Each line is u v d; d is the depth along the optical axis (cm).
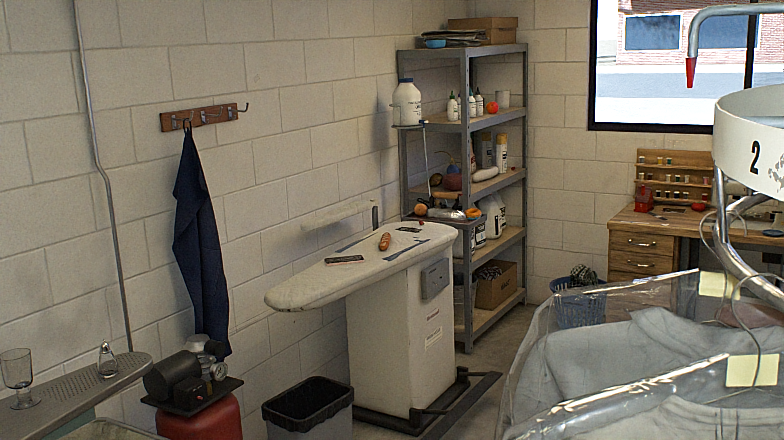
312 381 322.6
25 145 226.3
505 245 458.5
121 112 255.5
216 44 290.9
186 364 259.3
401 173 399.6
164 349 282.6
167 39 269.7
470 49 390.1
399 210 426.6
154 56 265.4
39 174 231.2
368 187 395.9
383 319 344.1
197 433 252.1
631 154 444.4
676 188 433.8
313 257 359.3
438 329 363.4
